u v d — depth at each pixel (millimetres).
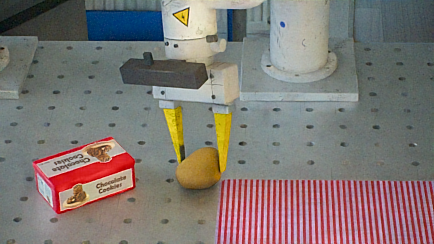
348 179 1822
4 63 2083
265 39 2158
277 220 1736
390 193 1787
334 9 3868
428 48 2155
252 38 2162
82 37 3103
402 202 1767
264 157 1875
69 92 2048
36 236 1719
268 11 3907
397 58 2126
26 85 2070
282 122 1958
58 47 2180
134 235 1717
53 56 2153
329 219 1736
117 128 1952
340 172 1838
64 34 3048
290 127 1945
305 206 1763
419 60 2118
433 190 1791
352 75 2047
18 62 2104
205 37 1735
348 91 2004
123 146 1908
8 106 2014
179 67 1688
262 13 3820
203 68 1682
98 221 1745
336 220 1734
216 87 1739
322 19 2002
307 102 2008
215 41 1725
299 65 2030
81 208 1772
